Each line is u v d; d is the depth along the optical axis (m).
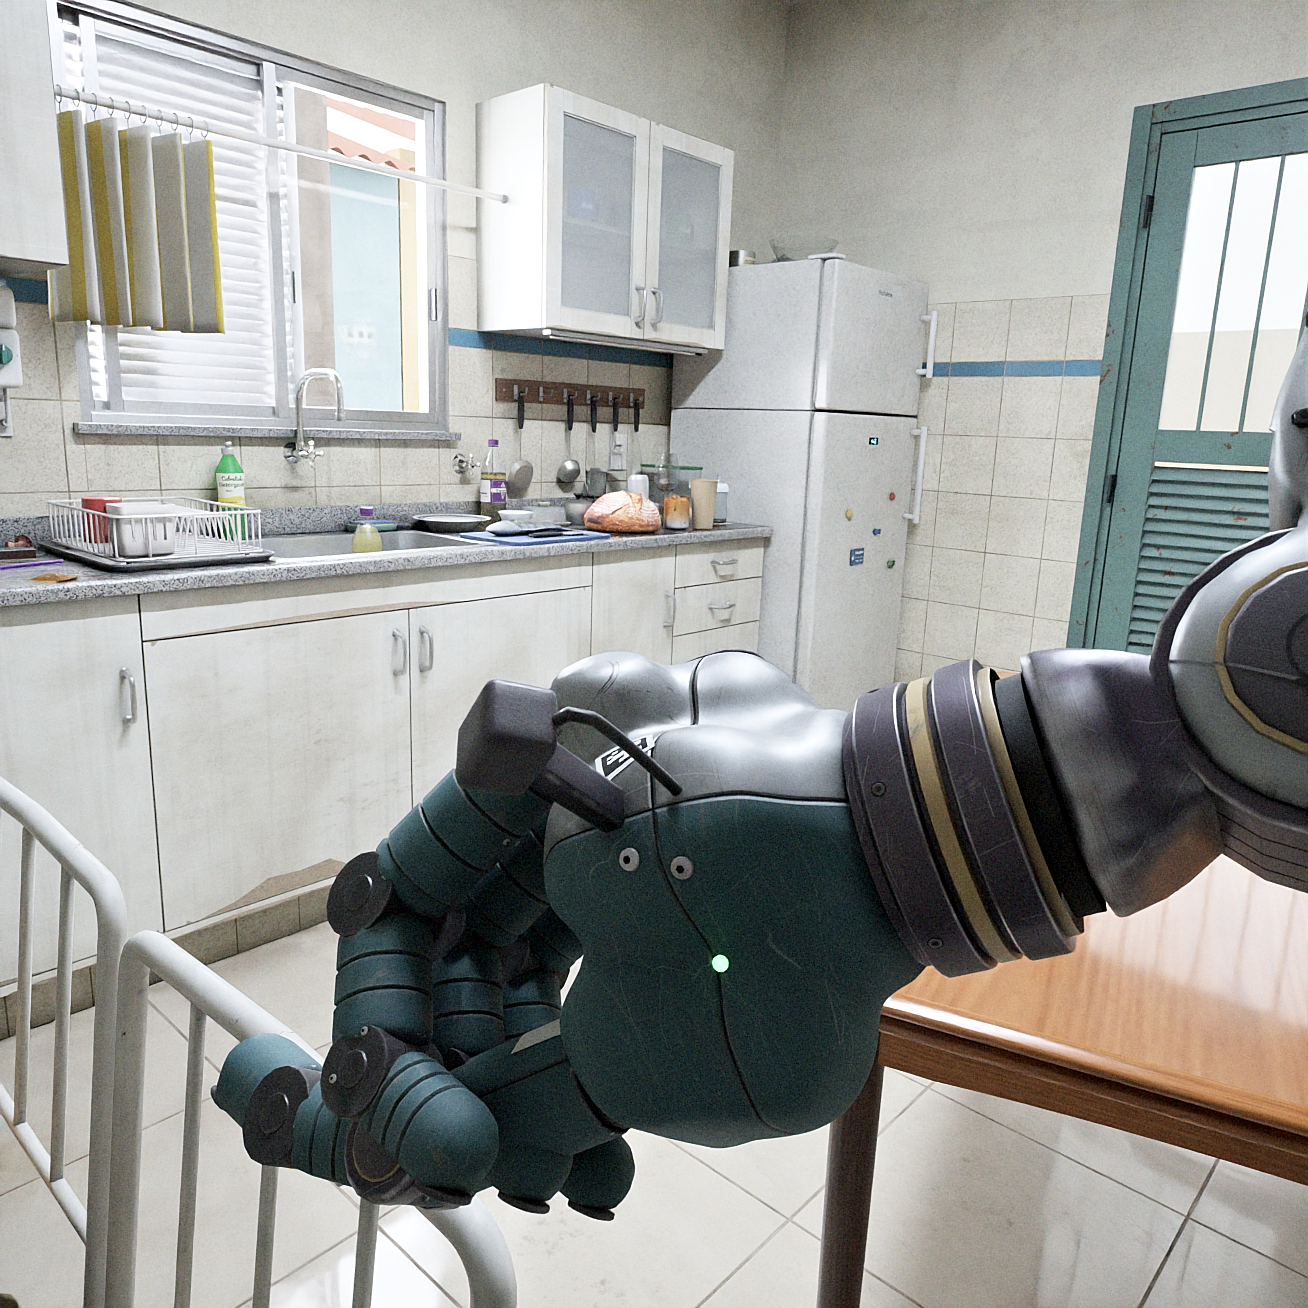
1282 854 0.240
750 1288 1.427
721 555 3.206
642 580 2.950
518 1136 0.294
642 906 0.265
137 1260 1.435
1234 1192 1.645
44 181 1.859
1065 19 3.127
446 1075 0.287
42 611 1.791
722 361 3.418
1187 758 0.235
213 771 2.077
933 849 0.252
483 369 3.026
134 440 2.335
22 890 0.807
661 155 3.000
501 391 3.076
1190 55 2.915
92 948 1.957
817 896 0.262
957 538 3.597
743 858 0.256
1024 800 0.320
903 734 0.266
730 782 0.262
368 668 2.310
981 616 3.576
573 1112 0.288
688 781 0.264
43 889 1.872
